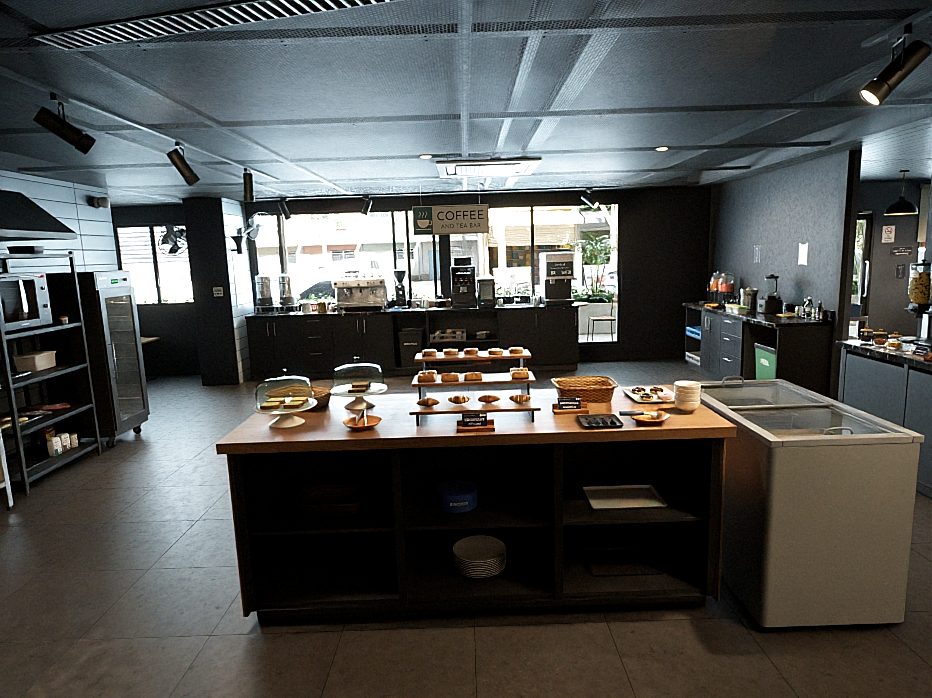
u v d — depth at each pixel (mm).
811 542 2441
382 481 3200
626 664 2368
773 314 6399
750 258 7290
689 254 8528
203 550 3420
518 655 2442
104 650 2561
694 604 2739
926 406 3734
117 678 2385
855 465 2388
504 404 2722
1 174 4921
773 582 2469
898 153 5695
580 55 2662
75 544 3545
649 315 8668
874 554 2451
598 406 2895
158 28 2053
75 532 3705
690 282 8594
